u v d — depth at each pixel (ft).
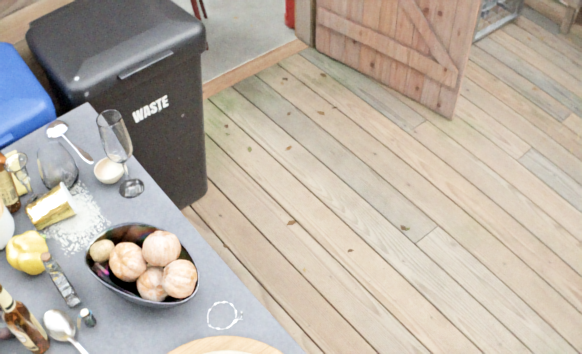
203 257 3.710
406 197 7.717
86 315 3.315
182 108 6.239
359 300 6.772
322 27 9.255
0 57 5.390
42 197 3.813
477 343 6.317
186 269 3.171
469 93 9.009
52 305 3.516
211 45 10.020
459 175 7.912
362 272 7.010
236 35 10.180
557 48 9.845
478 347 6.292
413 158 8.141
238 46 9.960
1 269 3.699
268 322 3.404
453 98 8.239
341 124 8.624
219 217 7.625
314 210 7.632
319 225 7.478
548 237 7.177
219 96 9.129
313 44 9.802
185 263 3.213
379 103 8.894
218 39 10.127
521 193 7.694
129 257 3.205
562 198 7.579
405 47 8.212
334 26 8.961
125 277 3.242
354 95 9.025
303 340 6.484
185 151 6.809
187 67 5.836
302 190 7.850
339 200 7.719
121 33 5.434
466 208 7.545
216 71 9.536
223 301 3.498
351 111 8.793
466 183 7.816
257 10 10.691
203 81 9.385
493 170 7.965
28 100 4.910
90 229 3.885
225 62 9.682
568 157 8.071
